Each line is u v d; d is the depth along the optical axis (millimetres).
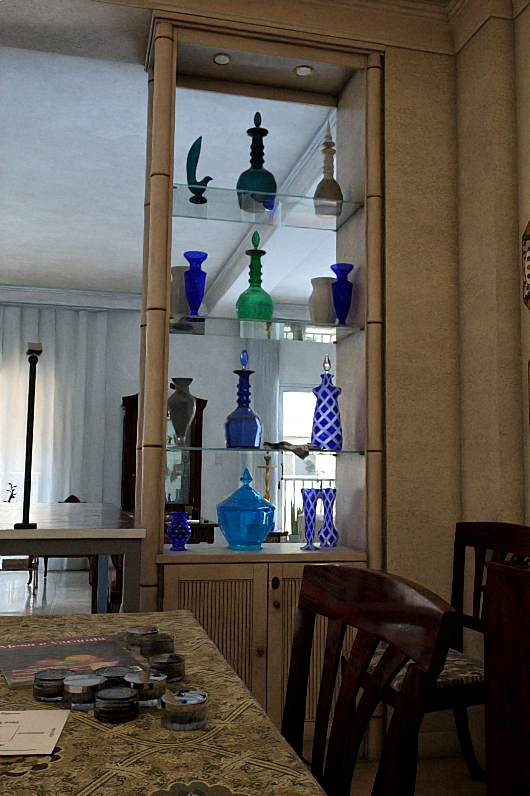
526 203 2731
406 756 971
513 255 2759
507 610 1963
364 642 1182
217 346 8462
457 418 2950
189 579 2657
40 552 2031
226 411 8412
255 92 3275
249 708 948
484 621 2116
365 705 1096
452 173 3052
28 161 4617
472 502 2837
